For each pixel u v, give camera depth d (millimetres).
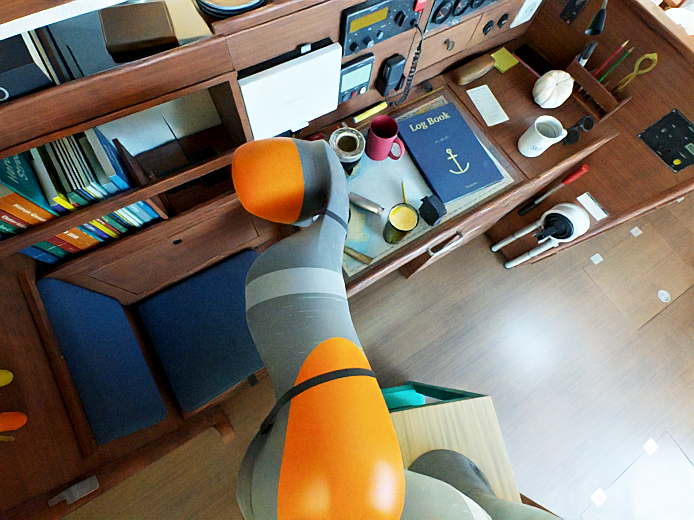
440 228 908
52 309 708
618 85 1003
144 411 786
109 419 661
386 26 760
